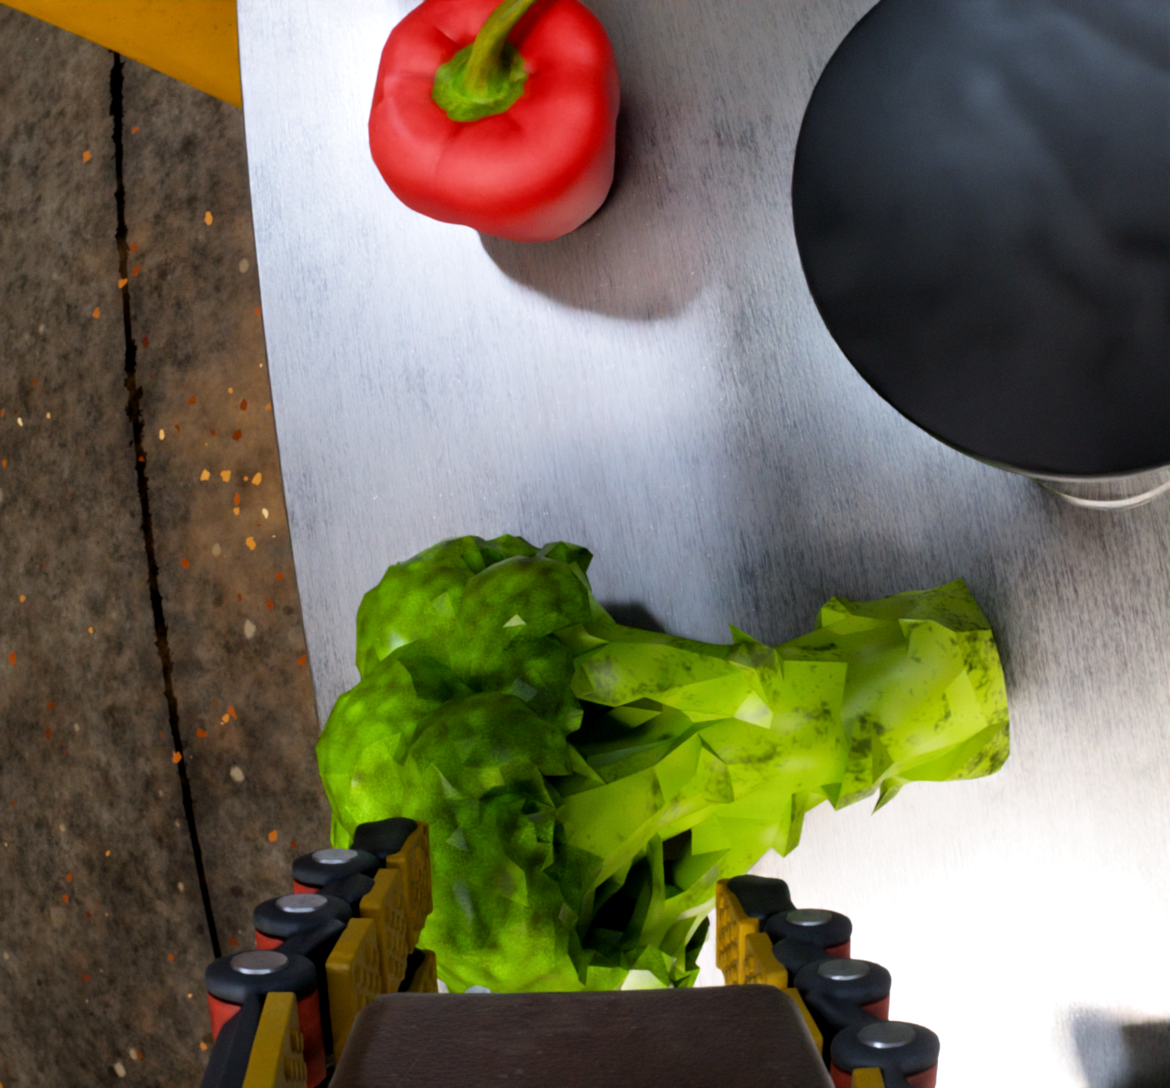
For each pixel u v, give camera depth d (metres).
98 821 1.533
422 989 0.221
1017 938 0.349
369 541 0.442
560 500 0.414
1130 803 0.339
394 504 0.439
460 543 0.326
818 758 0.313
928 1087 0.152
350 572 0.445
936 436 0.144
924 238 0.144
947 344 0.143
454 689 0.297
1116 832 0.340
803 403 0.384
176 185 1.528
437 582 0.310
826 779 0.317
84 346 1.576
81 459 1.567
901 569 0.370
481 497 0.425
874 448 0.375
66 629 1.565
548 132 0.352
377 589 0.321
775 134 0.391
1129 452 0.134
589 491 0.410
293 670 1.416
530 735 0.267
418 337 0.438
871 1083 0.145
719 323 0.396
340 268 0.453
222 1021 0.150
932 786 0.363
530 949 0.262
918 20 0.145
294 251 0.462
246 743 1.439
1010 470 0.143
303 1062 0.144
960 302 0.142
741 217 0.394
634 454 0.405
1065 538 0.351
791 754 0.311
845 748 0.310
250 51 0.478
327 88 0.461
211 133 1.510
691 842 0.331
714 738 0.311
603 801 0.293
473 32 0.366
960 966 0.355
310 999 0.154
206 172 1.508
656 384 0.403
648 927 0.312
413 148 0.359
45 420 1.600
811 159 0.150
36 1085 1.589
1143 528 0.342
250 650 1.441
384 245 0.446
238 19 0.482
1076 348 0.137
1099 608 0.346
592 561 0.409
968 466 0.363
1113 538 0.345
